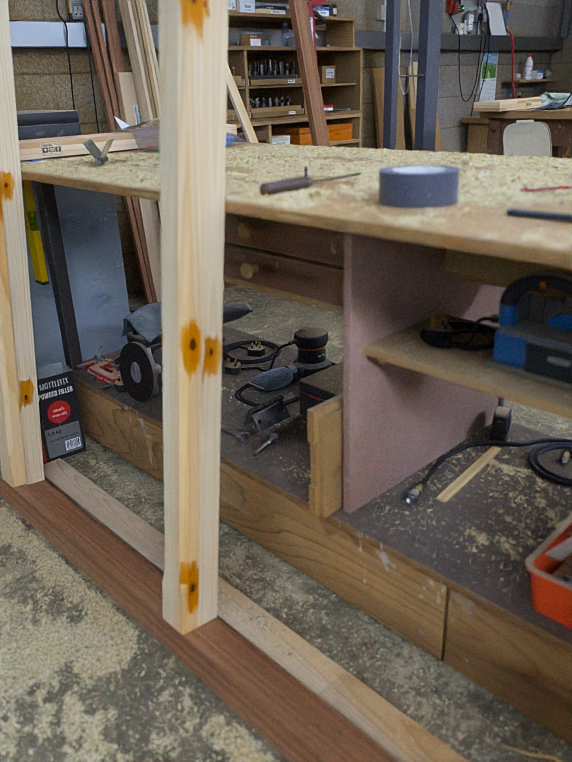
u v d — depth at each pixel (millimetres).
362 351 1283
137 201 3441
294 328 3185
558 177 1252
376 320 1287
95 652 1396
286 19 3738
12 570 1647
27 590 1579
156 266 3567
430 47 4269
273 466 1586
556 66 6204
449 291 1438
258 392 1966
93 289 2348
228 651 1307
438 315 1425
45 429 2068
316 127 3603
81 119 3344
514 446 1630
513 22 5671
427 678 1311
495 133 3659
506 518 1372
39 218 2149
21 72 3092
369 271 1232
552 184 1162
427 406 1503
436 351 1240
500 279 1315
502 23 5463
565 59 6131
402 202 1008
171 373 1172
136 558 1580
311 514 1402
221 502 1726
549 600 1098
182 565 1282
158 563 1622
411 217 945
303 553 1533
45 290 2228
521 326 1142
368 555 1371
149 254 3524
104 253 2340
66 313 2095
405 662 1349
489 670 1224
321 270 1298
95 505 1855
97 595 1554
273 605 1508
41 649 1409
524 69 5857
